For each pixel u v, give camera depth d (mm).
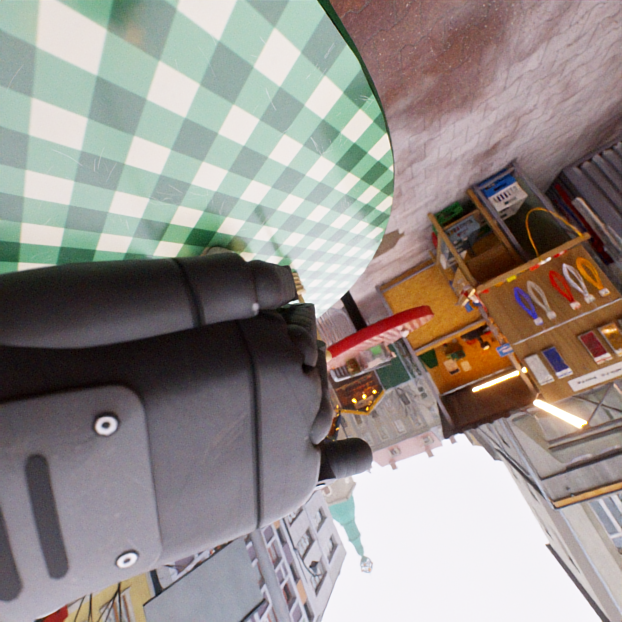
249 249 260
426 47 1288
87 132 128
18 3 89
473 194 2697
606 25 1610
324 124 175
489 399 4527
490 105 1805
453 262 4001
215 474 53
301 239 281
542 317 2387
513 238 2527
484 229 3674
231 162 172
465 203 2996
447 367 5966
